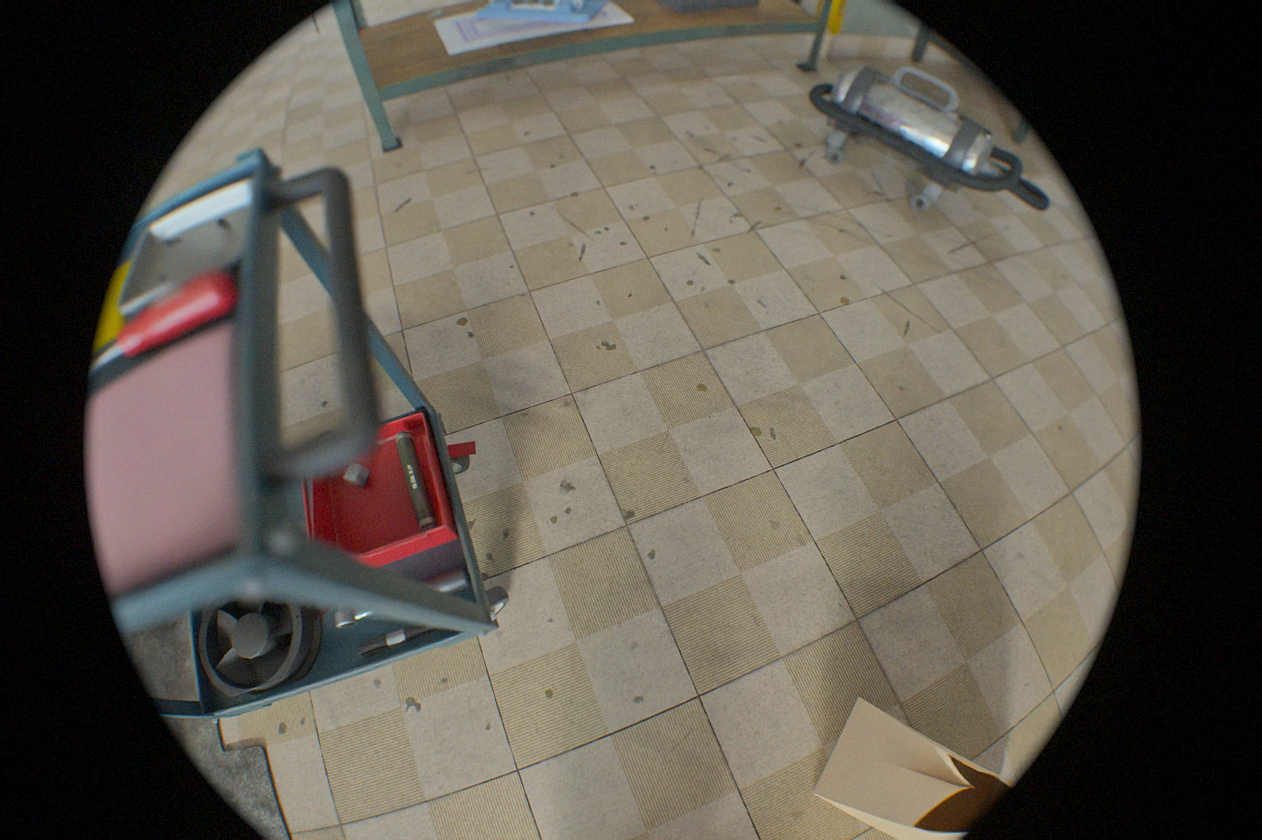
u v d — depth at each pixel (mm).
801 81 1539
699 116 1405
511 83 1513
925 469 872
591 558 802
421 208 1207
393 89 1188
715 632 749
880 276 1096
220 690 578
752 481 864
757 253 1124
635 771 661
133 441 234
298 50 1833
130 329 265
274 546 208
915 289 1080
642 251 1125
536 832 622
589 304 1051
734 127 1378
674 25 1331
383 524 688
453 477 713
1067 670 693
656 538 817
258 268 283
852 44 1613
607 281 1081
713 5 1387
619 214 1185
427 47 1285
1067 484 855
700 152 1312
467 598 645
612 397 944
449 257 1121
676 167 1277
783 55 1640
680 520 831
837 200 1224
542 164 1285
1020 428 912
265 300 282
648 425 915
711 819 630
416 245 1142
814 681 713
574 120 1391
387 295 1069
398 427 736
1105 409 936
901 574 785
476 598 616
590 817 632
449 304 1053
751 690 710
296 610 585
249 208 319
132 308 283
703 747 675
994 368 980
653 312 1040
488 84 1514
